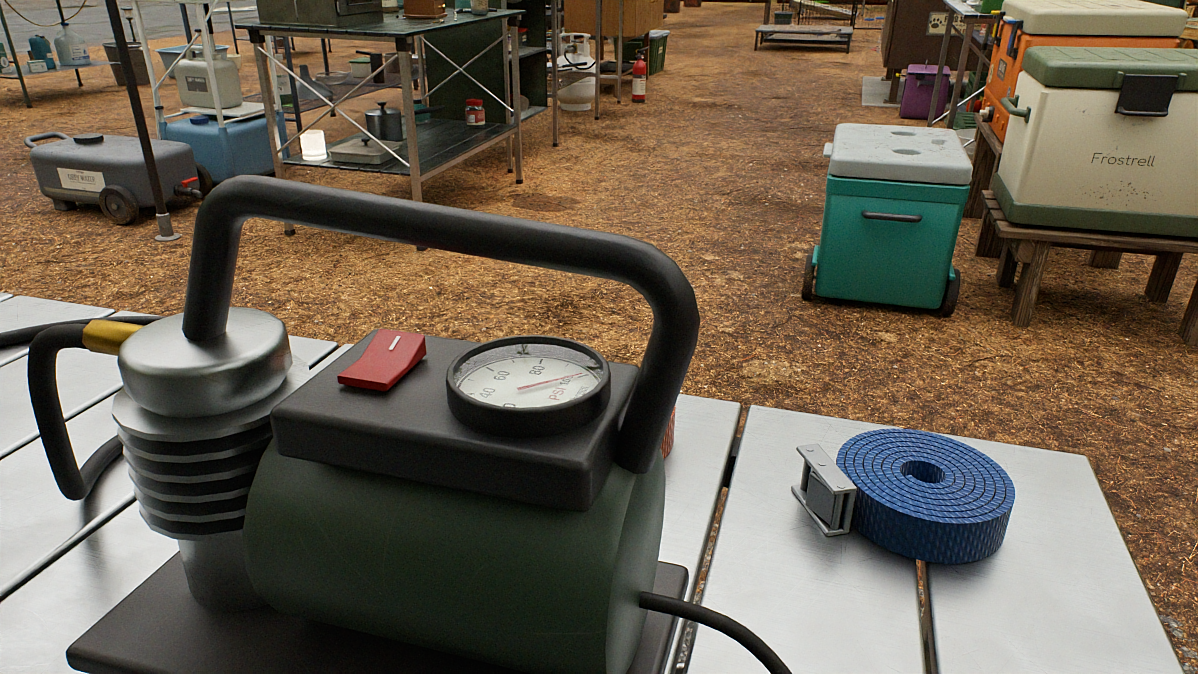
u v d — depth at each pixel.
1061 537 0.425
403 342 0.306
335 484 0.290
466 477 0.264
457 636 0.283
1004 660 0.352
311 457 0.280
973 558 0.406
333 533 0.286
